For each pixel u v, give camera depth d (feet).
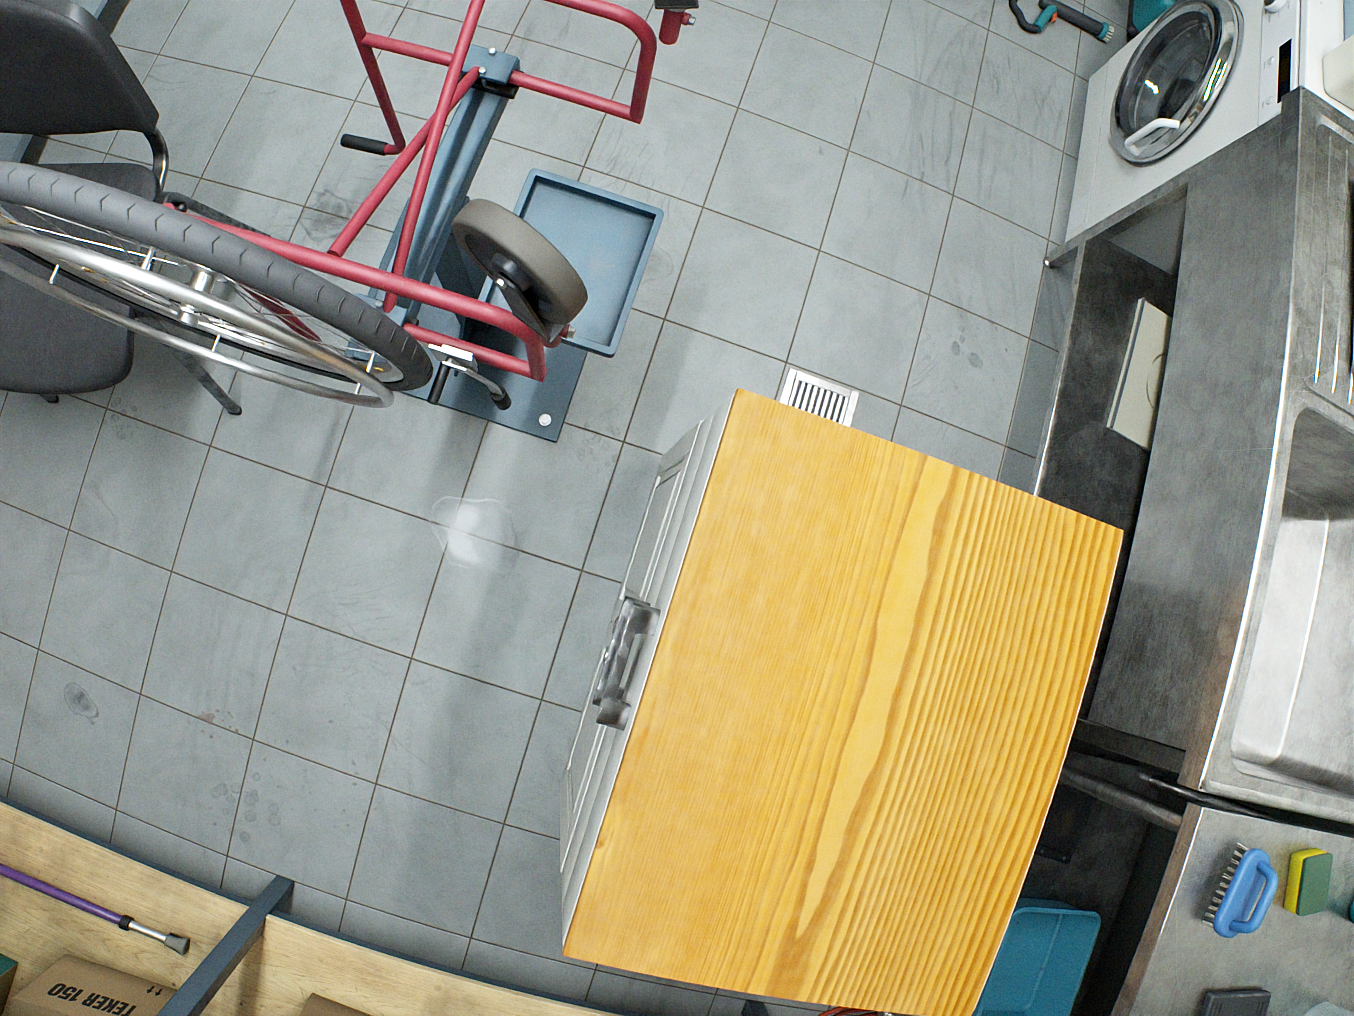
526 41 5.823
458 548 5.538
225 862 5.112
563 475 5.683
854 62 6.255
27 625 4.958
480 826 5.438
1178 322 4.287
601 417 5.748
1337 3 3.829
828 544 3.278
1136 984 3.038
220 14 5.431
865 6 6.317
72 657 5.010
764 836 3.166
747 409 3.256
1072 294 5.759
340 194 5.533
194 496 5.251
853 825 3.229
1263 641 4.269
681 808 3.120
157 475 5.207
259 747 5.219
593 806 3.498
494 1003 4.747
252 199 5.421
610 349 3.964
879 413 6.082
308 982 4.556
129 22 5.298
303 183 5.491
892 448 3.347
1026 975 5.250
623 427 5.769
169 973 4.394
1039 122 6.518
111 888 4.372
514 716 5.528
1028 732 3.381
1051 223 6.459
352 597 5.399
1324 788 3.557
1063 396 5.629
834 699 3.245
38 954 4.238
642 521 5.636
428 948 5.311
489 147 5.731
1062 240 6.462
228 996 4.452
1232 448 3.589
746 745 3.177
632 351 5.811
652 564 4.197
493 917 5.406
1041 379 6.333
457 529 5.547
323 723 5.308
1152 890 5.282
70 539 5.059
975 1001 3.276
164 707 5.115
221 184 5.388
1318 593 4.349
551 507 5.656
